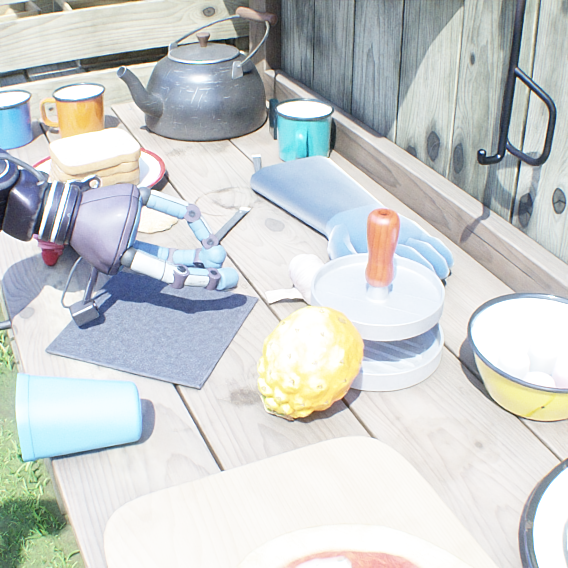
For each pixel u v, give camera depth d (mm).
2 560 1576
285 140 1127
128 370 734
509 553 553
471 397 707
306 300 823
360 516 568
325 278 765
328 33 1186
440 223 971
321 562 521
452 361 753
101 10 1317
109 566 527
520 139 839
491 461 637
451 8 891
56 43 1314
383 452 625
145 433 668
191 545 544
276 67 1376
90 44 1341
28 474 1801
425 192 987
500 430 669
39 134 1256
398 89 1048
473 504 597
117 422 624
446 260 856
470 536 548
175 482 620
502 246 864
